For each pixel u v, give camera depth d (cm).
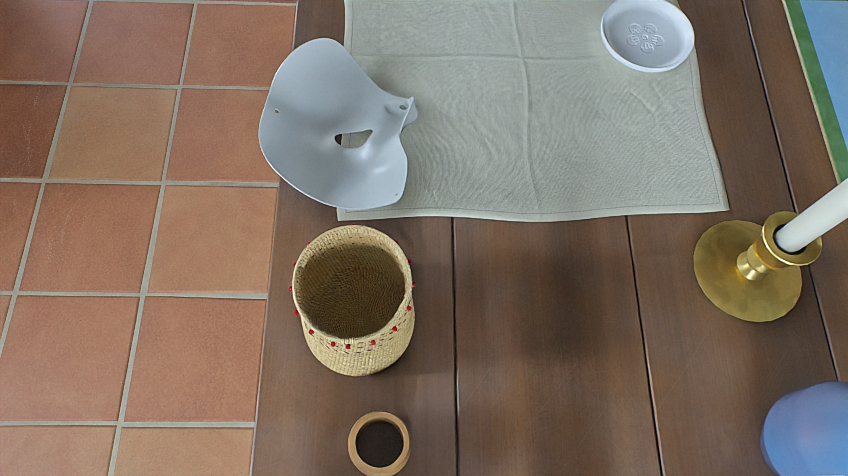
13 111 148.6
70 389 124.6
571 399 53.1
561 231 59.1
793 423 46.2
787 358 55.2
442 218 59.2
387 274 55.8
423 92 64.5
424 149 61.9
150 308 131.6
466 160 61.6
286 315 55.0
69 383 125.1
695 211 60.3
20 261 134.7
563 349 54.7
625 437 52.1
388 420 50.0
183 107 150.8
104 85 152.7
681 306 56.7
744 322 56.3
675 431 52.4
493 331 55.1
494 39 67.5
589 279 57.3
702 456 51.7
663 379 54.1
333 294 55.8
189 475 119.4
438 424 51.9
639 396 53.4
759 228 59.1
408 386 53.0
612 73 66.3
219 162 145.4
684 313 56.4
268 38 159.6
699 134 63.7
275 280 56.2
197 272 134.9
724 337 55.7
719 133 64.0
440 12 68.7
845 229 60.3
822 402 45.1
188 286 133.7
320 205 59.2
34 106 149.4
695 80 66.3
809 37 68.6
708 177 61.8
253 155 146.4
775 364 54.9
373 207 55.6
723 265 57.1
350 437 48.4
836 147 63.3
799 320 56.6
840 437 42.9
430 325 55.1
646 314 56.3
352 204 57.2
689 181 61.6
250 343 129.5
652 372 54.3
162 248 136.7
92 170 143.4
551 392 53.3
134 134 147.5
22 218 138.2
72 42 157.0
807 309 57.0
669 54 66.3
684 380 54.1
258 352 128.9
